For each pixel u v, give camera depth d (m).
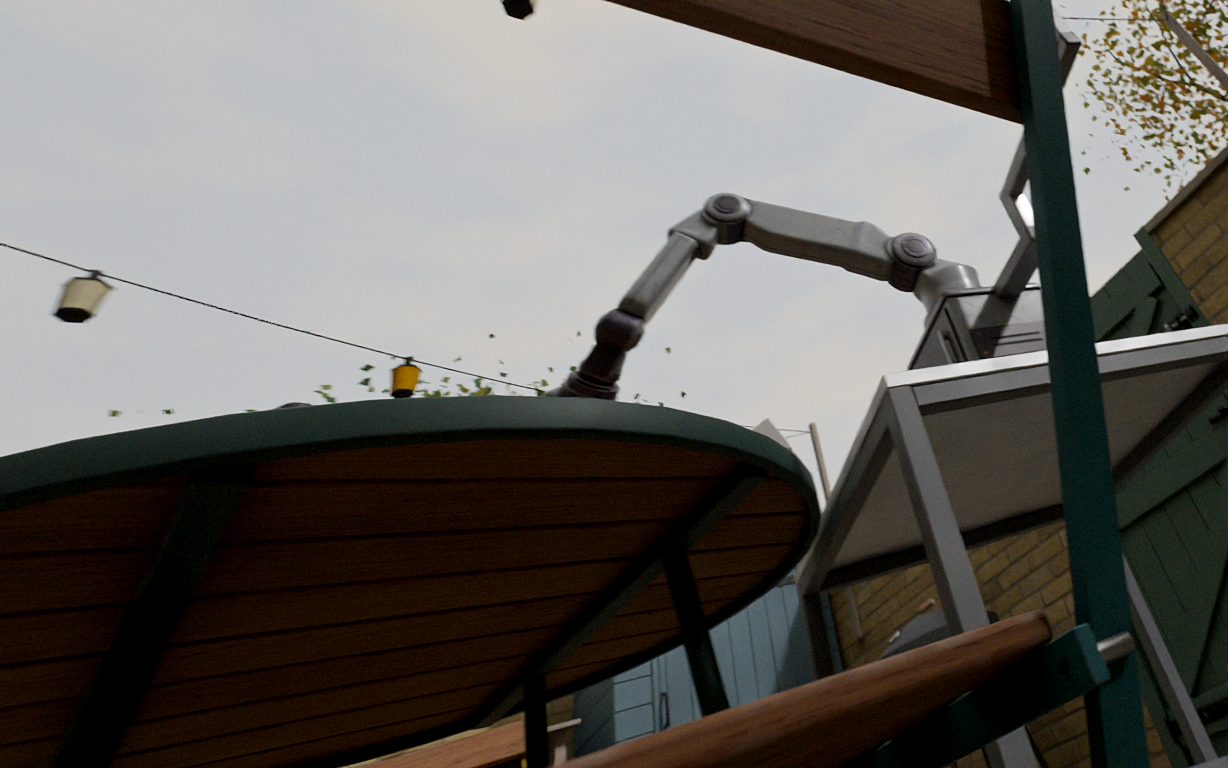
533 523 0.573
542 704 0.801
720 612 0.934
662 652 0.938
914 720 0.272
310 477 0.429
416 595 0.591
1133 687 0.248
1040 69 0.314
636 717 3.132
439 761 1.152
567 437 0.479
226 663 0.559
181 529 0.395
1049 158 0.300
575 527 0.607
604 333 0.855
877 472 0.700
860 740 0.252
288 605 0.529
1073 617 2.785
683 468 0.598
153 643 0.418
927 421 0.707
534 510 0.558
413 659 0.686
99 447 0.362
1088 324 0.287
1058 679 0.232
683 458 0.585
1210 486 2.475
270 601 0.516
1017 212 0.944
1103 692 0.239
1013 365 0.691
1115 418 0.932
